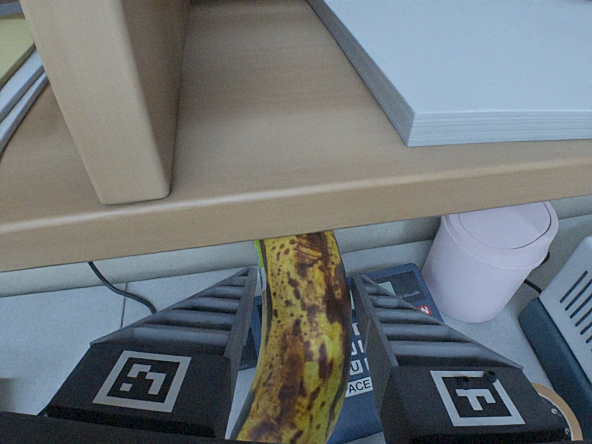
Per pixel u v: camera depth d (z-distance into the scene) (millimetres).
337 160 70
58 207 60
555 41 105
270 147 73
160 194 60
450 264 417
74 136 50
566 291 365
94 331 441
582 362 344
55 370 403
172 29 85
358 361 373
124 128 51
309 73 98
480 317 442
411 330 116
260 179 66
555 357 378
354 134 76
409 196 70
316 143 74
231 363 97
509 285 394
